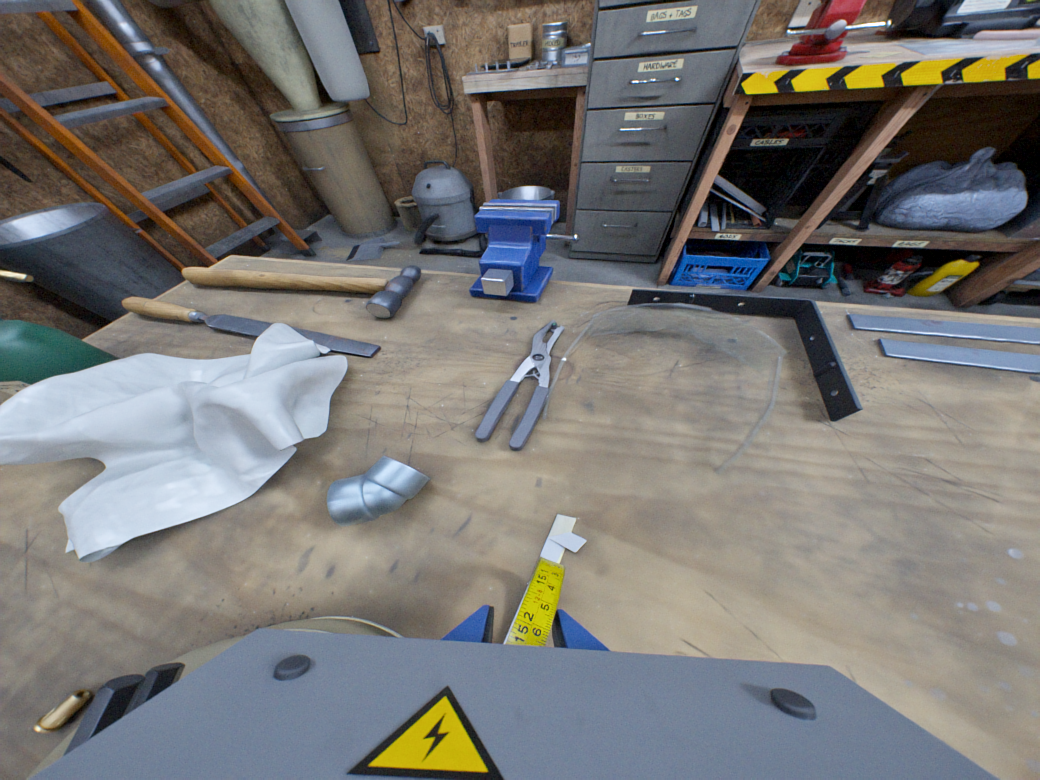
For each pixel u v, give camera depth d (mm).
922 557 183
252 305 419
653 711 57
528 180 1959
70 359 307
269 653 70
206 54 1684
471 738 50
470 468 243
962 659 155
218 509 236
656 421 255
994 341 278
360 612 189
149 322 414
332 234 2346
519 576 194
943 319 299
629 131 1236
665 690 62
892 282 1368
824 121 1003
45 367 294
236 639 149
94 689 177
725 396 265
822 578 181
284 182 2222
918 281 1454
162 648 186
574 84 1244
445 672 66
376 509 202
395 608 189
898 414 241
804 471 220
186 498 236
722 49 1002
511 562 199
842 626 167
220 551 219
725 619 173
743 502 210
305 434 273
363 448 263
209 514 237
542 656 72
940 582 175
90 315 1568
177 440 258
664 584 185
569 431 256
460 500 228
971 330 284
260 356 260
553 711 56
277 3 1338
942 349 273
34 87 1262
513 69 1264
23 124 1263
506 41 1444
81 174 1425
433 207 1835
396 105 1783
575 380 290
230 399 198
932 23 946
